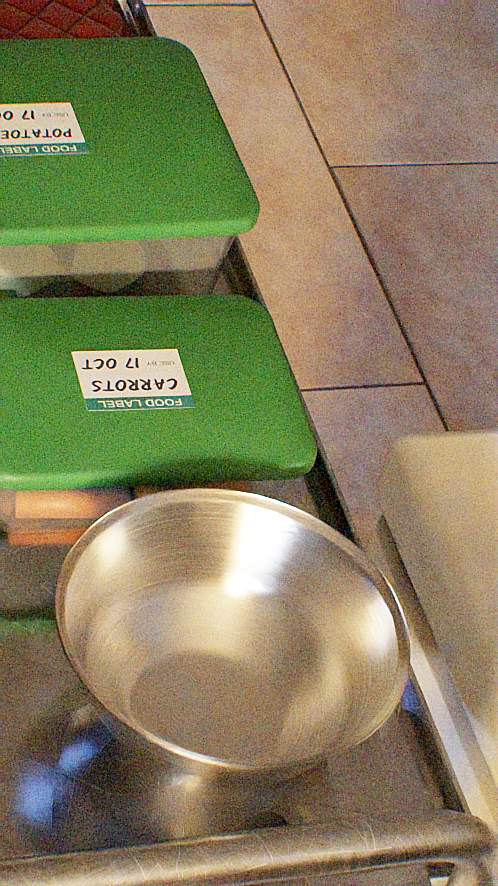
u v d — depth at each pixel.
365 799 1.281
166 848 1.146
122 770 1.263
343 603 1.303
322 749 1.266
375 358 2.877
